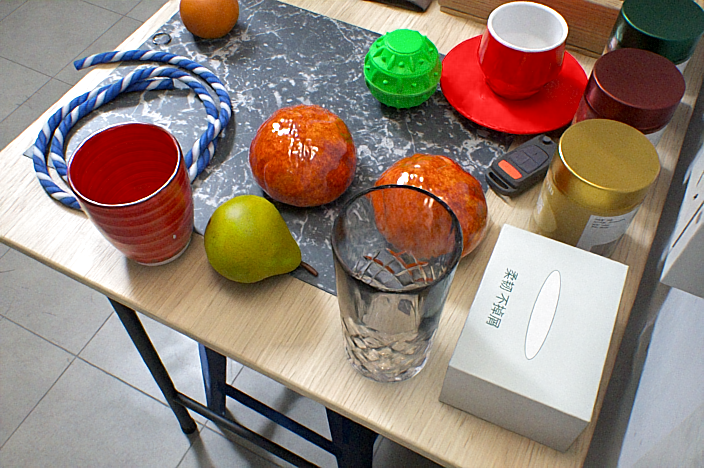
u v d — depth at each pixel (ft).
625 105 1.726
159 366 3.251
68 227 1.919
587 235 1.697
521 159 1.988
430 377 1.649
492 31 2.002
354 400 1.615
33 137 2.128
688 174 2.037
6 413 4.040
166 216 1.640
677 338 1.339
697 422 0.857
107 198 1.798
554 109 2.120
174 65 2.325
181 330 1.746
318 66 2.322
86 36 6.135
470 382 1.466
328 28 2.444
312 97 2.230
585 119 1.860
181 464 3.861
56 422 4.007
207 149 2.046
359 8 2.520
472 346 1.475
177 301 1.776
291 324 1.736
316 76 2.291
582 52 2.357
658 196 1.986
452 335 1.717
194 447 3.919
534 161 1.981
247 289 1.798
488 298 1.546
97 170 1.734
